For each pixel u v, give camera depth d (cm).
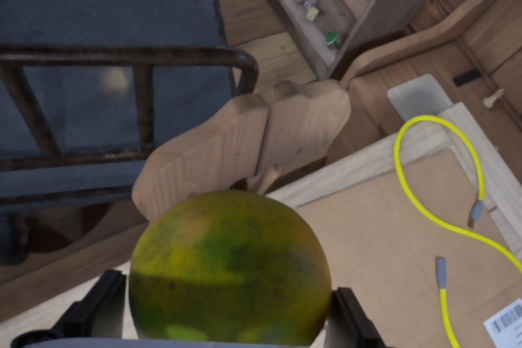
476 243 59.1
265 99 43.7
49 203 88.6
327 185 55.7
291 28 161.0
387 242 54.7
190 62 65.1
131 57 61.5
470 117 69.1
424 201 59.1
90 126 96.3
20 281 105.4
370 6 121.4
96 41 104.9
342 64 146.4
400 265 54.0
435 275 55.1
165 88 106.0
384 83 107.1
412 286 53.4
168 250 13.9
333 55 153.8
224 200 15.1
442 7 134.7
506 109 118.0
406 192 58.2
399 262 54.2
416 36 109.9
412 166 60.8
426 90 110.3
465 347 52.5
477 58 121.5
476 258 58.2
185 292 13.4
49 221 112.7
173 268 13.7
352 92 106.0
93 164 88.5
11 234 93.2
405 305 52.1
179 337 13.7
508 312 56.4
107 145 95.9
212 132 41.9
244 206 14.9
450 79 115.4
